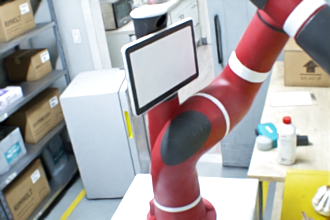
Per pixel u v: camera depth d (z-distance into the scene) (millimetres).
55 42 3158
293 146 1442
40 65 2855
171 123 942
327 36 621
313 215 1075
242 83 989
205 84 4682
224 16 2560
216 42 2606
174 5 4820
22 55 2828
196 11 5854
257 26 905
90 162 2791
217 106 945
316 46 637
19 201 2554
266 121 1818
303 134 1666
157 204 1078
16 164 2540
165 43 911
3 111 2397
